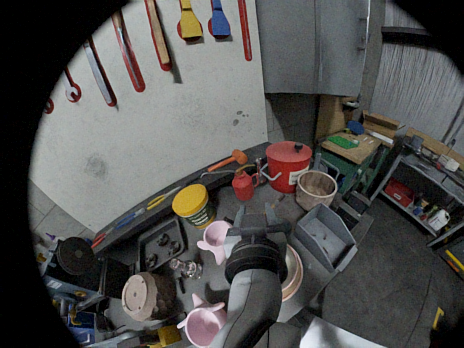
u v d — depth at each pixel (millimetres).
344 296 789
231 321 58
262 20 251
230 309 73
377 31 460
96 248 287
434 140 684
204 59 298
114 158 302
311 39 214
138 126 311
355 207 331
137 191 434
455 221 687
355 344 127
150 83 251
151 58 198
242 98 487
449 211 770
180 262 243
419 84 587
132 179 394
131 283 196
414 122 898
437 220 708
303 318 246
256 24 269
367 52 631
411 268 738
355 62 308
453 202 622
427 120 729
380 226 1168
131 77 198
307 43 232
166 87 294
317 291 251
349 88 395
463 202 375
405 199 1031
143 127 325
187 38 214
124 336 79
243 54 349
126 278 257
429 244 773
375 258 943
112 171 317
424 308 425
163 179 494
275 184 486
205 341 163
